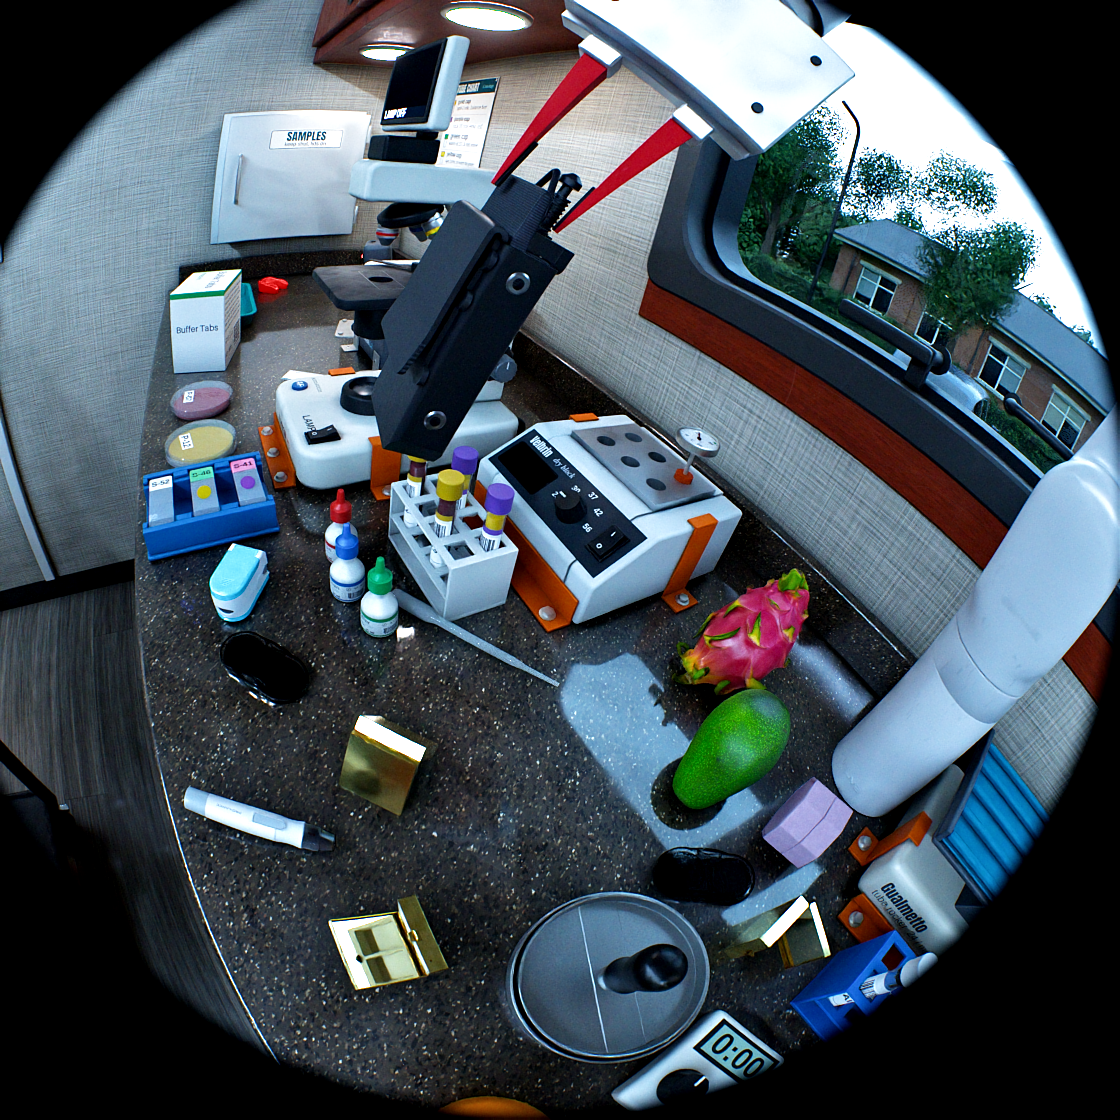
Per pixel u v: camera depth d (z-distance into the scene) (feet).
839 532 1.617
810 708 1.408
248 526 1.460
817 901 0.902
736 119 0.598
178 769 0.887
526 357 2.832
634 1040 0.598
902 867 0.801
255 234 3.133
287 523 1.578
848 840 1.045
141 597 1.201
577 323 2.533
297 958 0.659
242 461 1.600
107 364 3.240
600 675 1.389
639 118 1.845
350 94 3.002
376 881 0.843
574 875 0.938
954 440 1.177
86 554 4.008
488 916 0.834
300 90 2.764
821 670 1.543
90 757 2.956
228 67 2.285
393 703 1.192
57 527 3.640
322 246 3.810
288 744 1.032
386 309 1.655
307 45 2.495
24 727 2.790
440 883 0.873
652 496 1.554
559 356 2.627
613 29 0.539
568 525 1.532
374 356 2.461
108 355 3.203
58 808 2.164
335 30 2.035
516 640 1.428
